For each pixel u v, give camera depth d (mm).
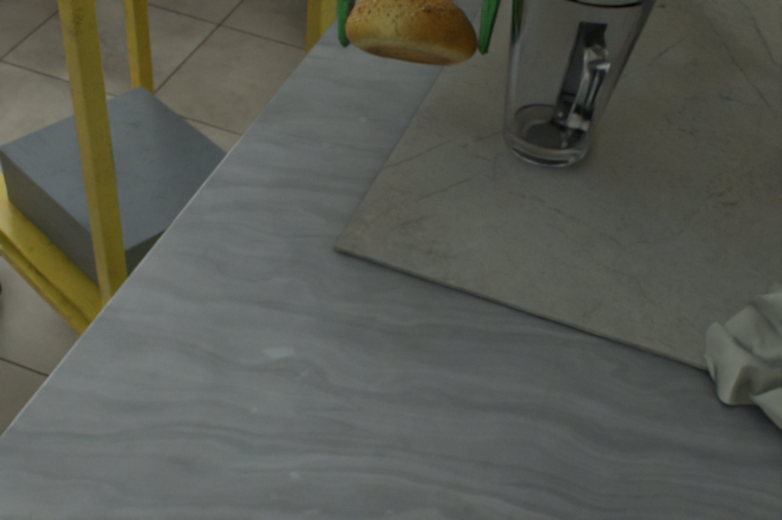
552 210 610
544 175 632
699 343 545
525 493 474
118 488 458
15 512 445
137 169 1492
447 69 703
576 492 477
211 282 550
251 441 481
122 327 523
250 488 463
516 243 587
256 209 593
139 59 1667
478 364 526
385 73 699
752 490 487
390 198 605
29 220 1544
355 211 599
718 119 690
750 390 522
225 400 496
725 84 720
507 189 620
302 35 2354
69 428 477
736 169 653
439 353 529
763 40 766
